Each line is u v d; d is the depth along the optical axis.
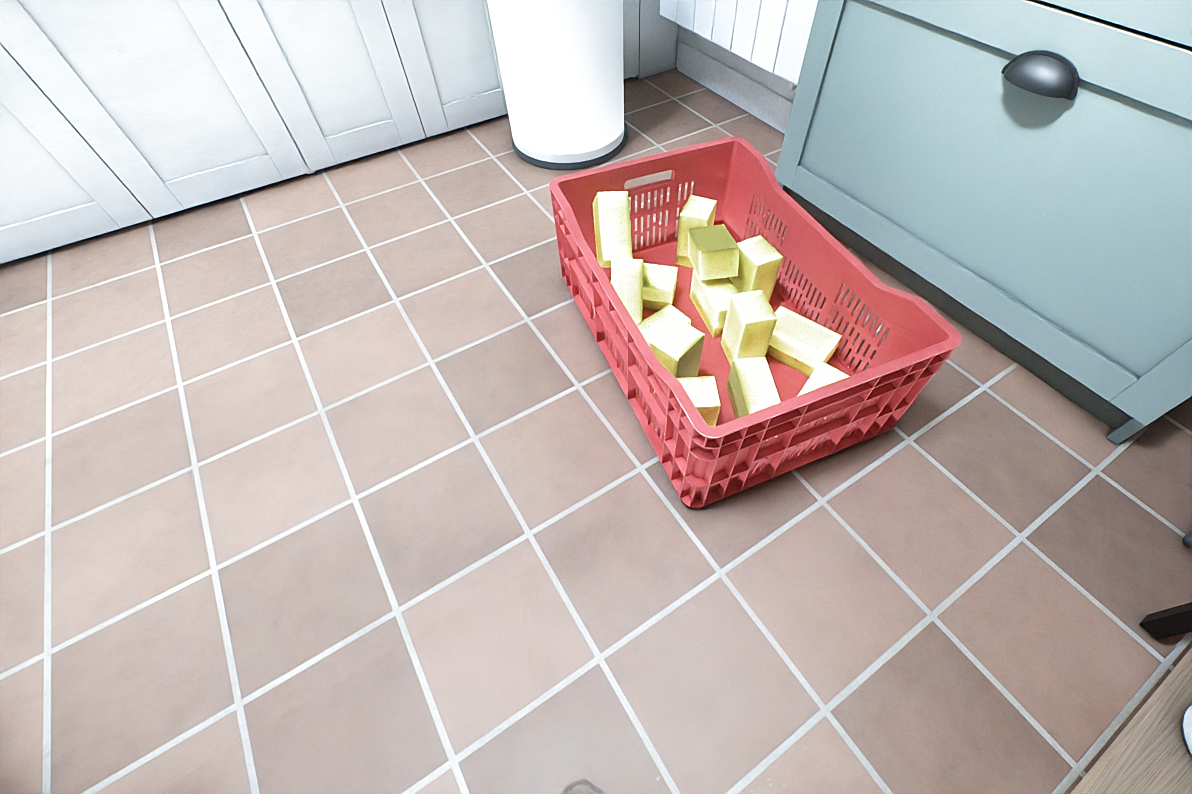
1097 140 0.667
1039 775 0.576
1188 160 0.606
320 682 0.636
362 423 0.861
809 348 0.858
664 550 0.730
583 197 0.942
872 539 0.737
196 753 0.594
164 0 0.965
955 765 0.582
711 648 0.655
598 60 1.138
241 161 1.197
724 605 0.685
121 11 0.946
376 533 0.748
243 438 0.845
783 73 1.212
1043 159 0.725
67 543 0.743
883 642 0.657
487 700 0.623
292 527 0.754
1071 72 0.650
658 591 0.697
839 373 0.725
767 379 0.801
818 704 0.618
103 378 0.922
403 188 1.267
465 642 0.661
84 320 1.008
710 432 0.594
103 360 0.947
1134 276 0.699
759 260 0.890
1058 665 0.640
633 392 0.856
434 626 0.673
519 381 0.910
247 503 0.777
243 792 0.573
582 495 0.781
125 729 0.609
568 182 0.907
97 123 1.023
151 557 0.730
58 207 1.082
